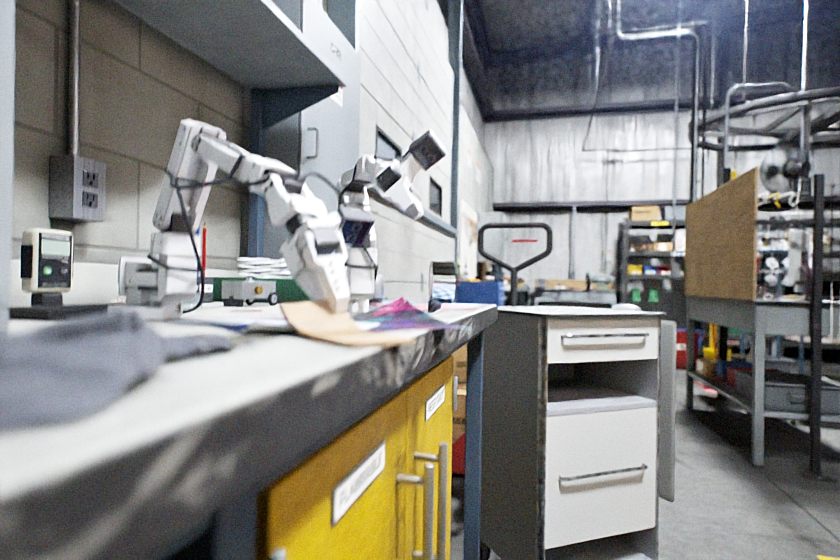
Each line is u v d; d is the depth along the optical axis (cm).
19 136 92.9
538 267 865.0
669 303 817.7
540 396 147.0
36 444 17.0
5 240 40.1
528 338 154.0
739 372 322.2
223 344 37.5
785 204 781.5
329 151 182.4
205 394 24.6
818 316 273.1
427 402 75.1
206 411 21.5
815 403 273.1
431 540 59.8
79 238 104.7
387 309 76.7
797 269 289.7
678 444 322.6
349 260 89.7
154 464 18.2
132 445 17.4
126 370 23.7
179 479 19.5
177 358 33.4
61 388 21.0
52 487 14.5
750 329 294.0
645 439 160.6
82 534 15.5
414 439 69.0
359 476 48.0
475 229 621.8
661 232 821.6
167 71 127.7
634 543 169.5
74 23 100.6
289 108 154.3
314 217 58.9
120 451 16.8
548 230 227.2
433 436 80.7
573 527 150.4
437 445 83.9
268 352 39.3
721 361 386.4
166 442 18.7
